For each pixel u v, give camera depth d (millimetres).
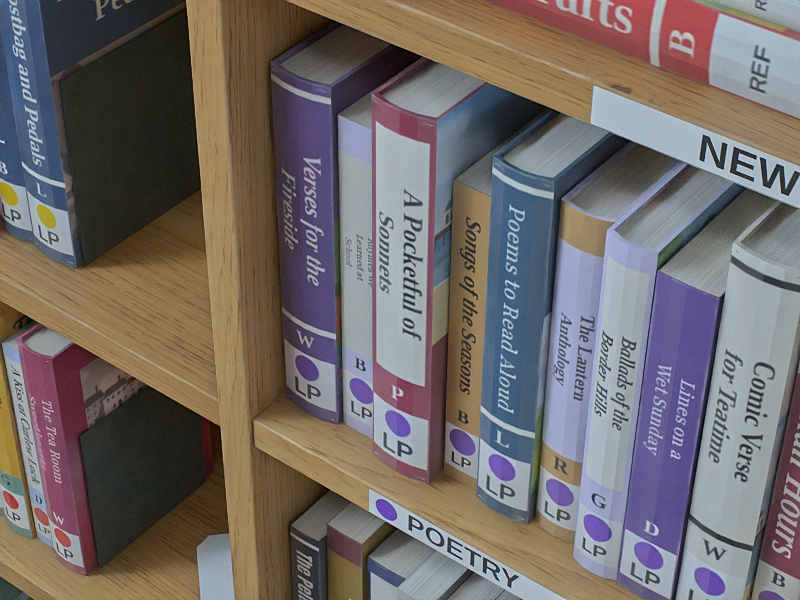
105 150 1085
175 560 1333
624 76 713
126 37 1062
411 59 907
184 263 1118
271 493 1058
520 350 867
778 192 679
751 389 776
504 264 842
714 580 858
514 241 829
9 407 1261
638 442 842
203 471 1389
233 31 846
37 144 1061
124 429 1277
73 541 1297
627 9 710
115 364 1070
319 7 791
